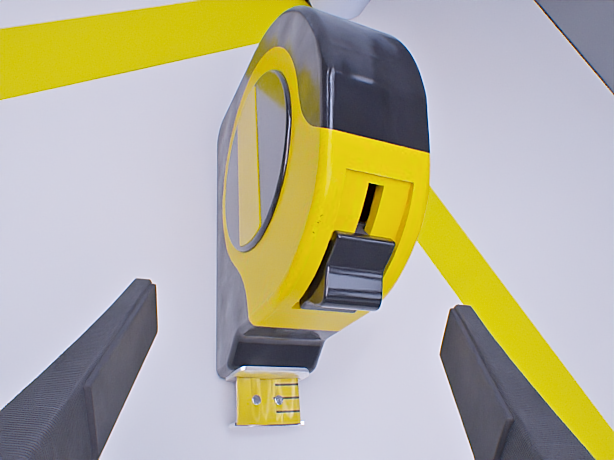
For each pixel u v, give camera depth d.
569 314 0.302
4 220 0.190
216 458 0.184
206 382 0.195
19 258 0.186
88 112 0.225
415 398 0.231
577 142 0.397
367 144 0.139
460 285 0.274
